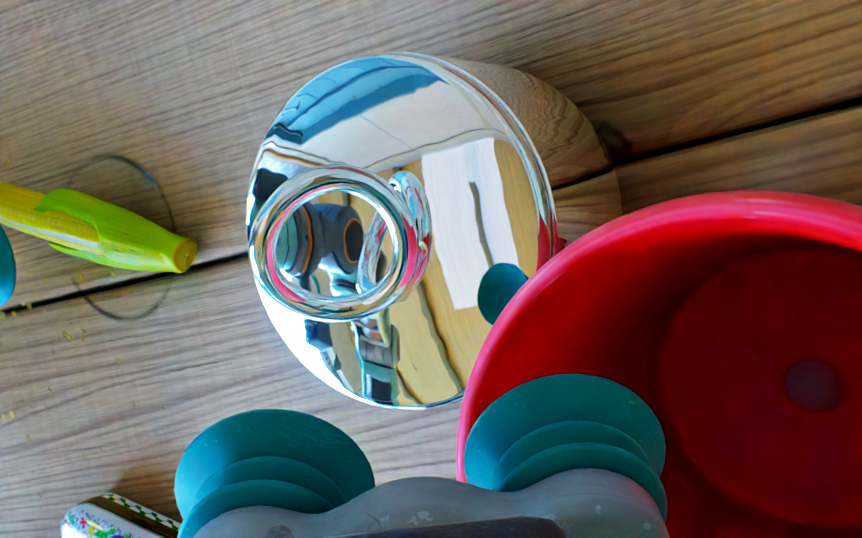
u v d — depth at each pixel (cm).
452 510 12.0
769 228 15.4
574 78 25.2
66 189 34.7
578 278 16.6
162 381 35.6
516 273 19.9
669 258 18.6
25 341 39.5
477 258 20.2
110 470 38.0
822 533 22.7
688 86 23.7
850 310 21.8
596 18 24.7
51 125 36.6
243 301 32.8
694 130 23.8
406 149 20.6
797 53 22.3
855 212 13.5
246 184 31.9
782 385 22.8
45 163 37.1
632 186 24.8
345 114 21.5
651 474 12.9
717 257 21.7
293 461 13.5
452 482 12.5
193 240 32.7
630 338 22.5
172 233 33.0
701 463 24.2
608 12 24.5
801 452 22.9
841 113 22.2
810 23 22.1
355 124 21.3
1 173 38.6
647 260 17.8
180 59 32.6
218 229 32.9
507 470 13.5
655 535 12.0
